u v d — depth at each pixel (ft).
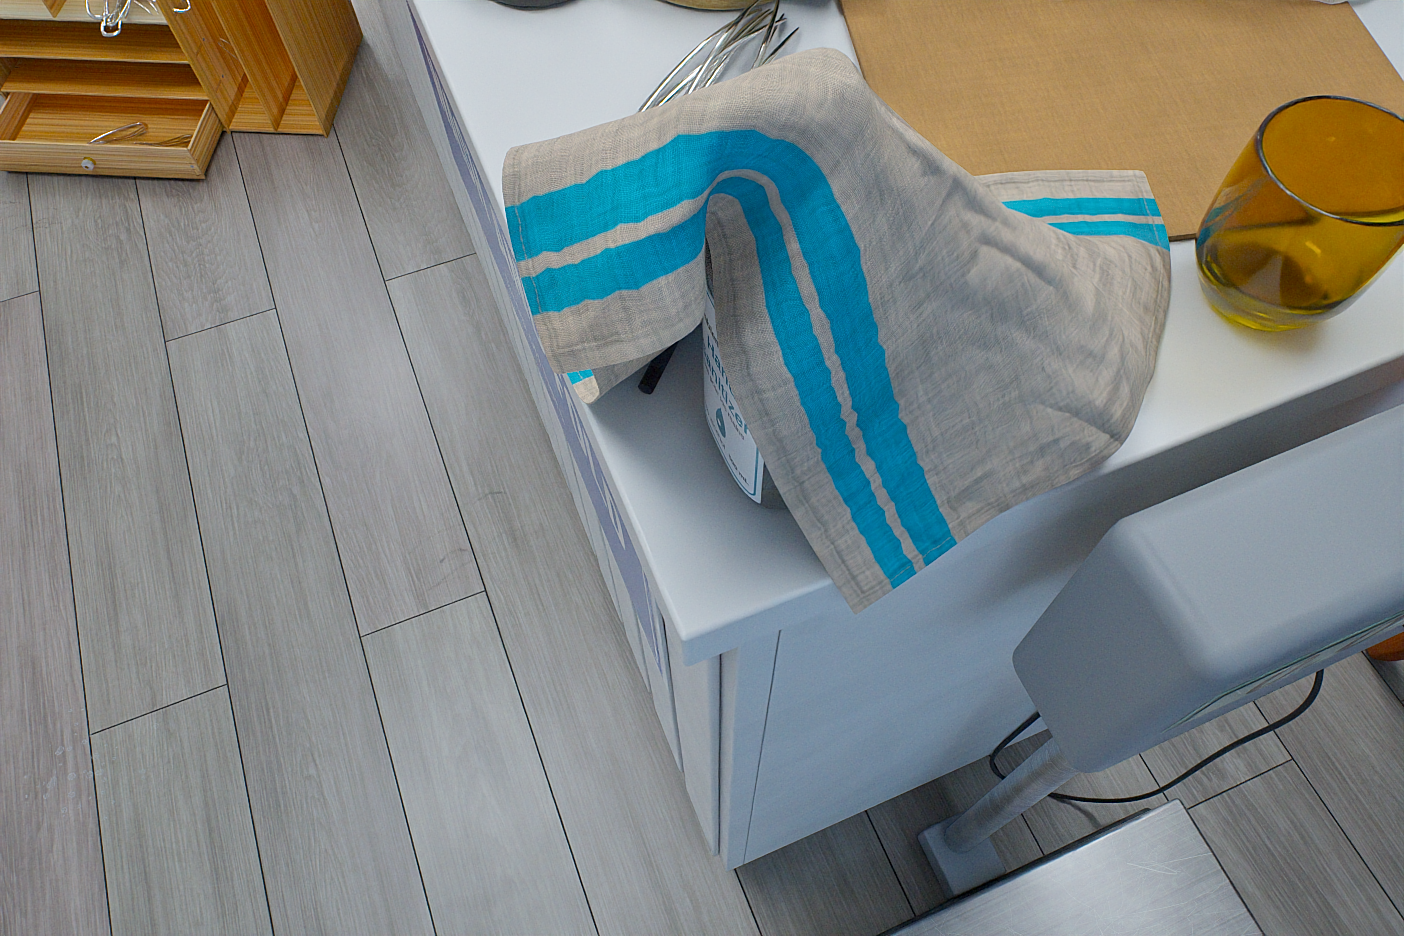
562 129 1.809
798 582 1.378
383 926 3.927
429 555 4.701
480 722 4.317
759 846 3.480
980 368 1.245
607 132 0.949
